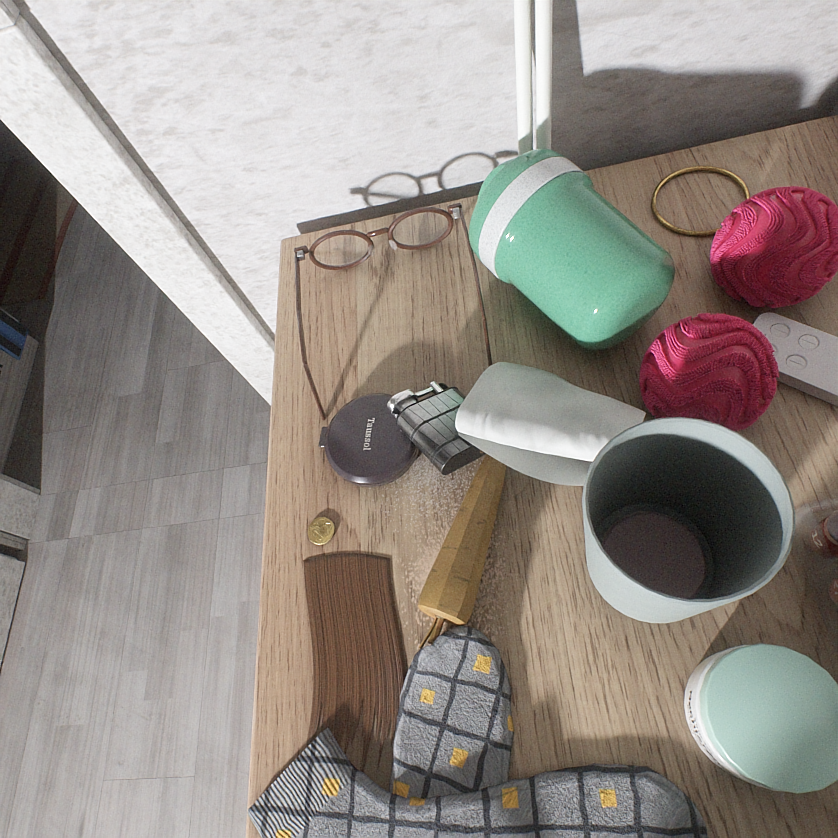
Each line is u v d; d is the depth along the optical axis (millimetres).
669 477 314
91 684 1191
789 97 452
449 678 330
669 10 391
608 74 428
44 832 1088
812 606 312
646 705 310
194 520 1298
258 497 1285
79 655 1224
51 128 427
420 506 388
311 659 362
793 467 344
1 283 1815
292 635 371
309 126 453
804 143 438
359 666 353
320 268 500
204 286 587
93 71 408
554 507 367
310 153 475
